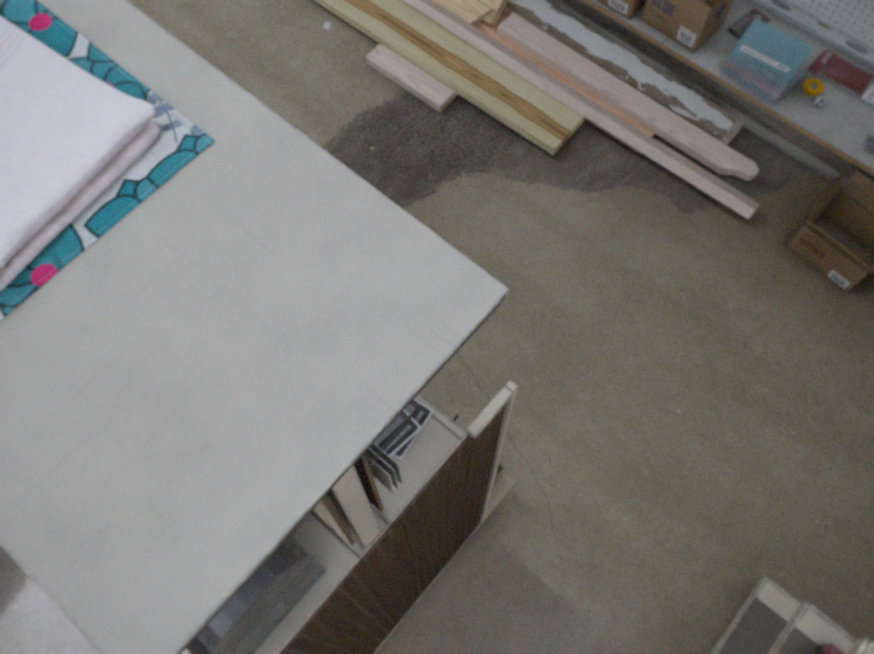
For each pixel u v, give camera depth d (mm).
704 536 2337
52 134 858
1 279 793
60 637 2235
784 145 2855
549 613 2254
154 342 780
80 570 695
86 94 879
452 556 2200
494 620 2247
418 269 812
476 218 2773
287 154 869
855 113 2610
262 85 3009
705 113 2809
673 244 2728
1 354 776
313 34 3108
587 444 2448
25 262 805
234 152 870
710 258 2705
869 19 2646
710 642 2223
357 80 3017
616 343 2582
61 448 738
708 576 2293
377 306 795
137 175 857
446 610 2257
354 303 797
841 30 2739
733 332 2596
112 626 677
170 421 748
